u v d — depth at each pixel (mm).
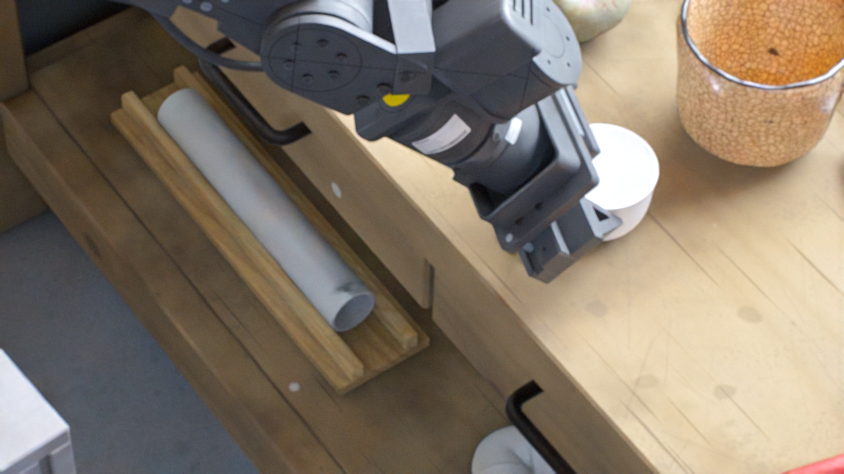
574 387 1367
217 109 2346
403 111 1287
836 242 1431
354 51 1235
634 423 1348
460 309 1586
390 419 2162
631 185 1437
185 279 2254
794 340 1386
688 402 1357
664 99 1498
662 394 1360
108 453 2369
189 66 2420
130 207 2309
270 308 2225
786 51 1479
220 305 2236
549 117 1340
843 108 1497
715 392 1362
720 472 1329
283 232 2218
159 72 2414
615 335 1385
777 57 1486
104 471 2356
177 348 2253
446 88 1270
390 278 2260
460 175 1336
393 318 2194
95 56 2425
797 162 1469
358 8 1239
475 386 2186
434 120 1282
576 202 1334
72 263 2513
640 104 1495
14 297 2484
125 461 2364
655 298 1402
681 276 1413
